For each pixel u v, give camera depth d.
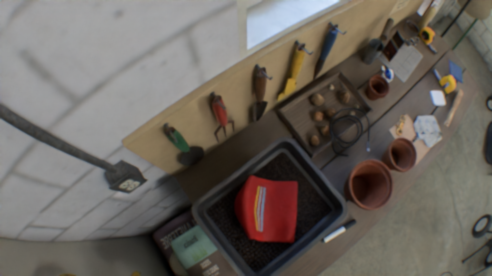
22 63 0.210
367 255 1.554
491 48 1.889
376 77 0.917
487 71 2.068
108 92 0.374
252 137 0.915
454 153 1.770
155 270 1.284
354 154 0.895
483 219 1.464
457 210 1.617
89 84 0.331
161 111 0.529
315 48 0.719
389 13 0.869
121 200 0.781
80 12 0.229
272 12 0.581
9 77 0.204
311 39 0.650
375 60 1.021
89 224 0.756
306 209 0.754
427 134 0.902
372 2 0.678
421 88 0.984
